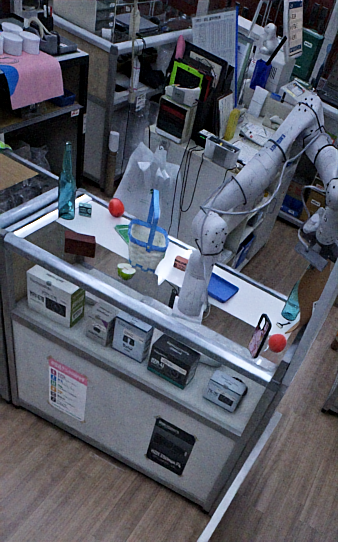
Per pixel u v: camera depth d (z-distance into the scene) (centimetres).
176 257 182.5
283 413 297.3
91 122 356.2
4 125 269.0
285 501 257.4
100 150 368.2
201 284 157.3
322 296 134.6
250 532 239.8
